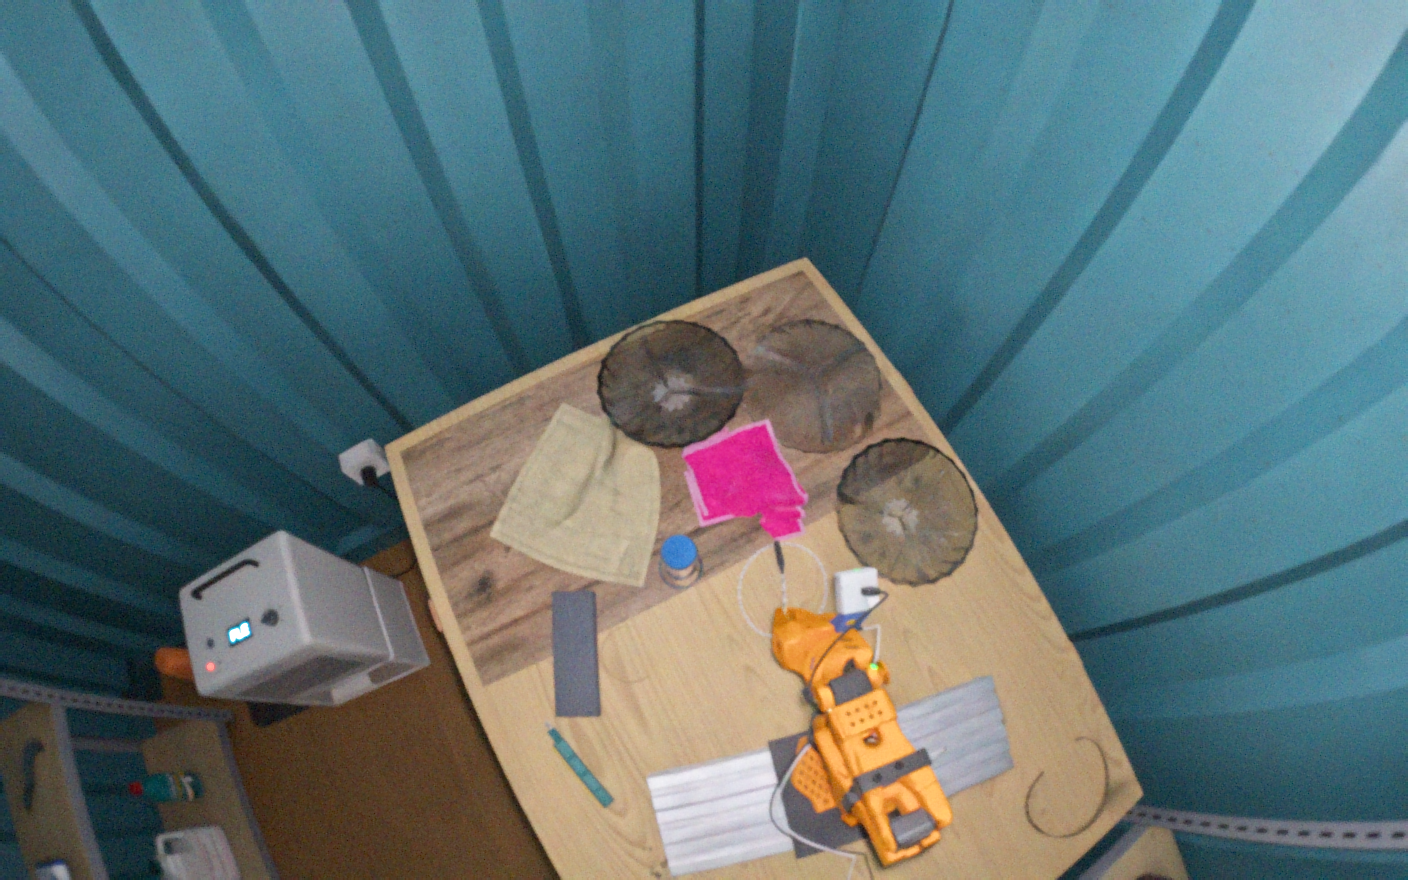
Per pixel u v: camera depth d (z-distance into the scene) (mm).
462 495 734
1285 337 305
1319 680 309
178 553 970
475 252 821
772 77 744
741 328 831
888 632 660
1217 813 488
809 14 609
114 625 1022
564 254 964
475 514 724
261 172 501
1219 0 205
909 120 644
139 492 748
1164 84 306
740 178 1002
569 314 1072
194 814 1012
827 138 827
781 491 709
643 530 713
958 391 844
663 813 546
